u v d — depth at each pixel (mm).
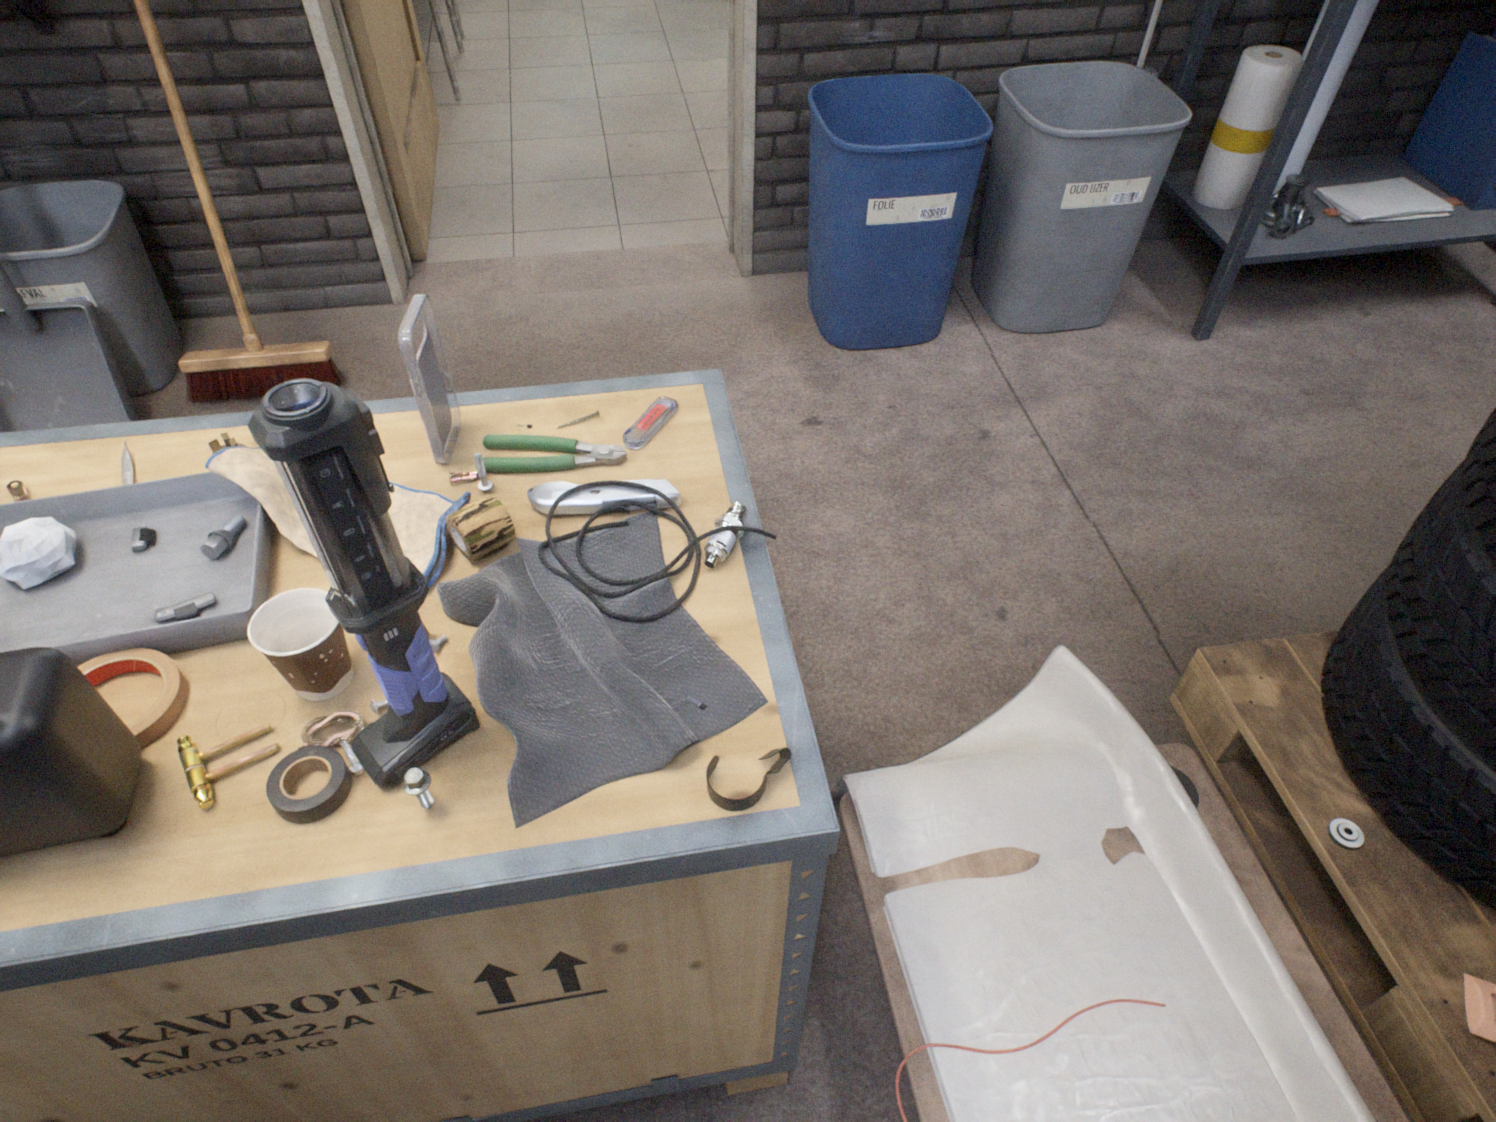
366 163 2264
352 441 567
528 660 839
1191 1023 1193
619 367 2341
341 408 556
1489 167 2383
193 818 752
